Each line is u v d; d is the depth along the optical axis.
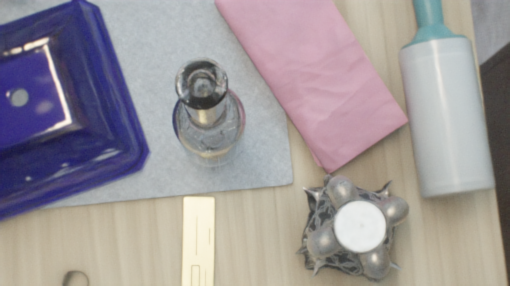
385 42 0.776
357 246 0.669
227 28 0.774
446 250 0.754
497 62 1.201
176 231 0.755
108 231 0.755
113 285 0.749
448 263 0.753
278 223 0.756
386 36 0.777
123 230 0.755
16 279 0.749
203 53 0.771
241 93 0.767
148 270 0.751
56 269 0.750
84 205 0.757
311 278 0.751
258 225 0.756
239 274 0.751
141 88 0.766
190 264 0.749
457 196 0.760
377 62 0.774
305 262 0.751
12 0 0.775
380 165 0.763
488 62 1.241
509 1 1.657
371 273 0.673
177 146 0.760
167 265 0.751
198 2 0.776
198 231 0.752
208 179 0.757
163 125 0.763
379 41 0.776
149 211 0.757
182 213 0.757
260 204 0.758
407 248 0.754
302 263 0.752
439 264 0.753
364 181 0.761
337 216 0.672
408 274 0.752
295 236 0.755
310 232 0.713
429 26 0.737
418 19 0.745
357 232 0.671
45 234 0.754
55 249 0.752
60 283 0.749
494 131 1.242
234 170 0.758
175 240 0.754
